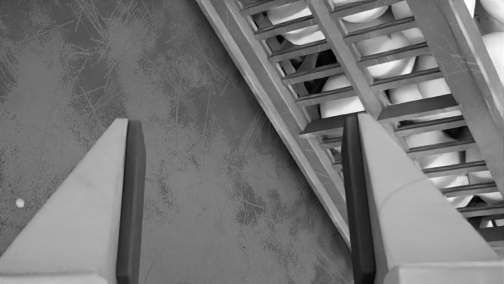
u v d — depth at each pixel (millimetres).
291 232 551
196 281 480
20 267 110
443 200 119
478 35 445
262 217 531
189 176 487
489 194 520
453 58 451
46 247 113
